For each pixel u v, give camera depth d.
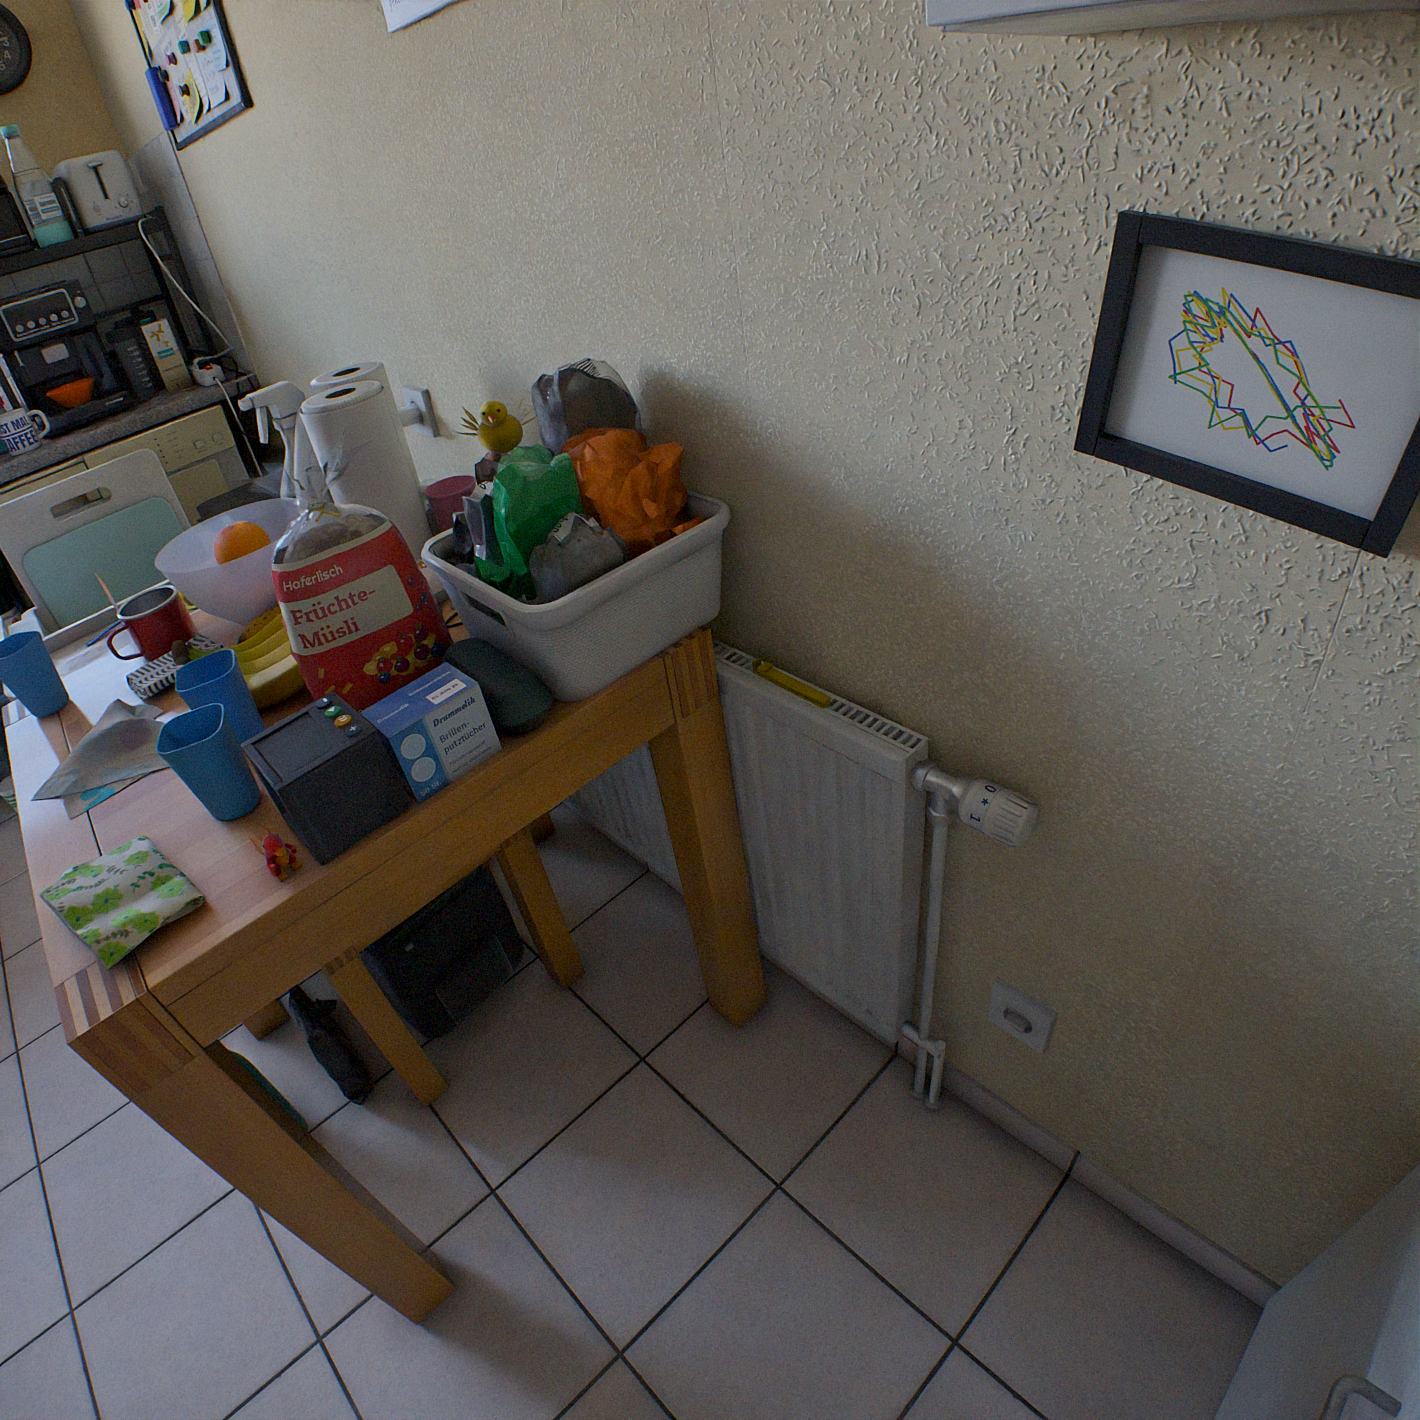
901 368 0.646
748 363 0.765
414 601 0.827
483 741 0.758
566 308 0.926
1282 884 0.609
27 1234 1.091
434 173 0.983
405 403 1.396
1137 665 0.619
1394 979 0.568
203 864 0.692
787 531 0.844
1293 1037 0.667
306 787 0.636
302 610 0.762
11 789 1.902
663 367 0.856
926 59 0.500
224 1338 0.969
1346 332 0.402
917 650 0.792
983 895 0.900
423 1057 1.201
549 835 1.719
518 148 0.843
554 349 0.985
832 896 1.030
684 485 0.897
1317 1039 0.648
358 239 1.228
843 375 0.692
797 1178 1.097
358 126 1.061
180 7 1.294
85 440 1.820
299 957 0.675
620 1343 0.944
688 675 0.910
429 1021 1.280
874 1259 0.994
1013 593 0.676
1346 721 0.514
